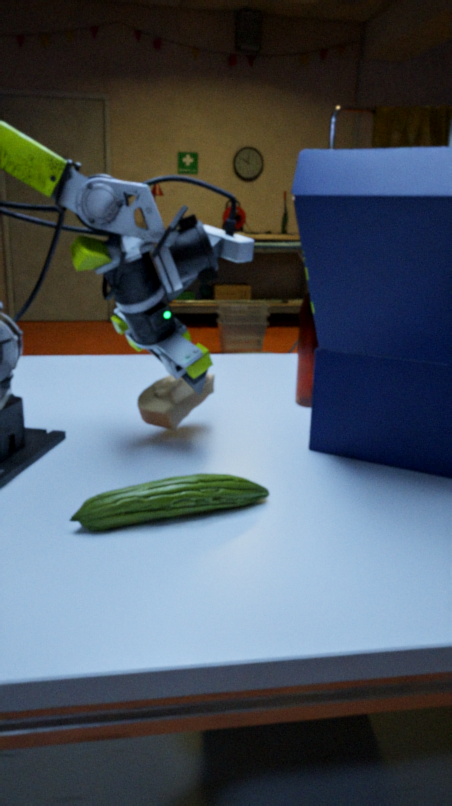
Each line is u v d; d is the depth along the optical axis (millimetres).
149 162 6099
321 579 499
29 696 388
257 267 6575
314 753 1005
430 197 544
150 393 791
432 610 463
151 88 5919
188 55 5896
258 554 534
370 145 6429
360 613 457
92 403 949
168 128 6044
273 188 6377
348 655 417
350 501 639
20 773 956
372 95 6294
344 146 6386
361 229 597
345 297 666
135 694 400
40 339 5436
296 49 6049
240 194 6336
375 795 934
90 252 646
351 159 589
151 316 691
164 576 498
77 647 414
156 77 5900
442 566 523
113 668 396
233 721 430
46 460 726
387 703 446
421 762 993
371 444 737
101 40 5734
